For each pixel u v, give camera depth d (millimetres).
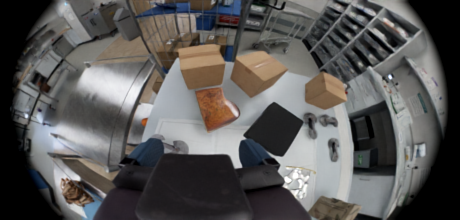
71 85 1023
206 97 269
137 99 298
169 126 273
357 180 618
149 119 273
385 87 598
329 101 305
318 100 324
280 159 267
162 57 970
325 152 287
